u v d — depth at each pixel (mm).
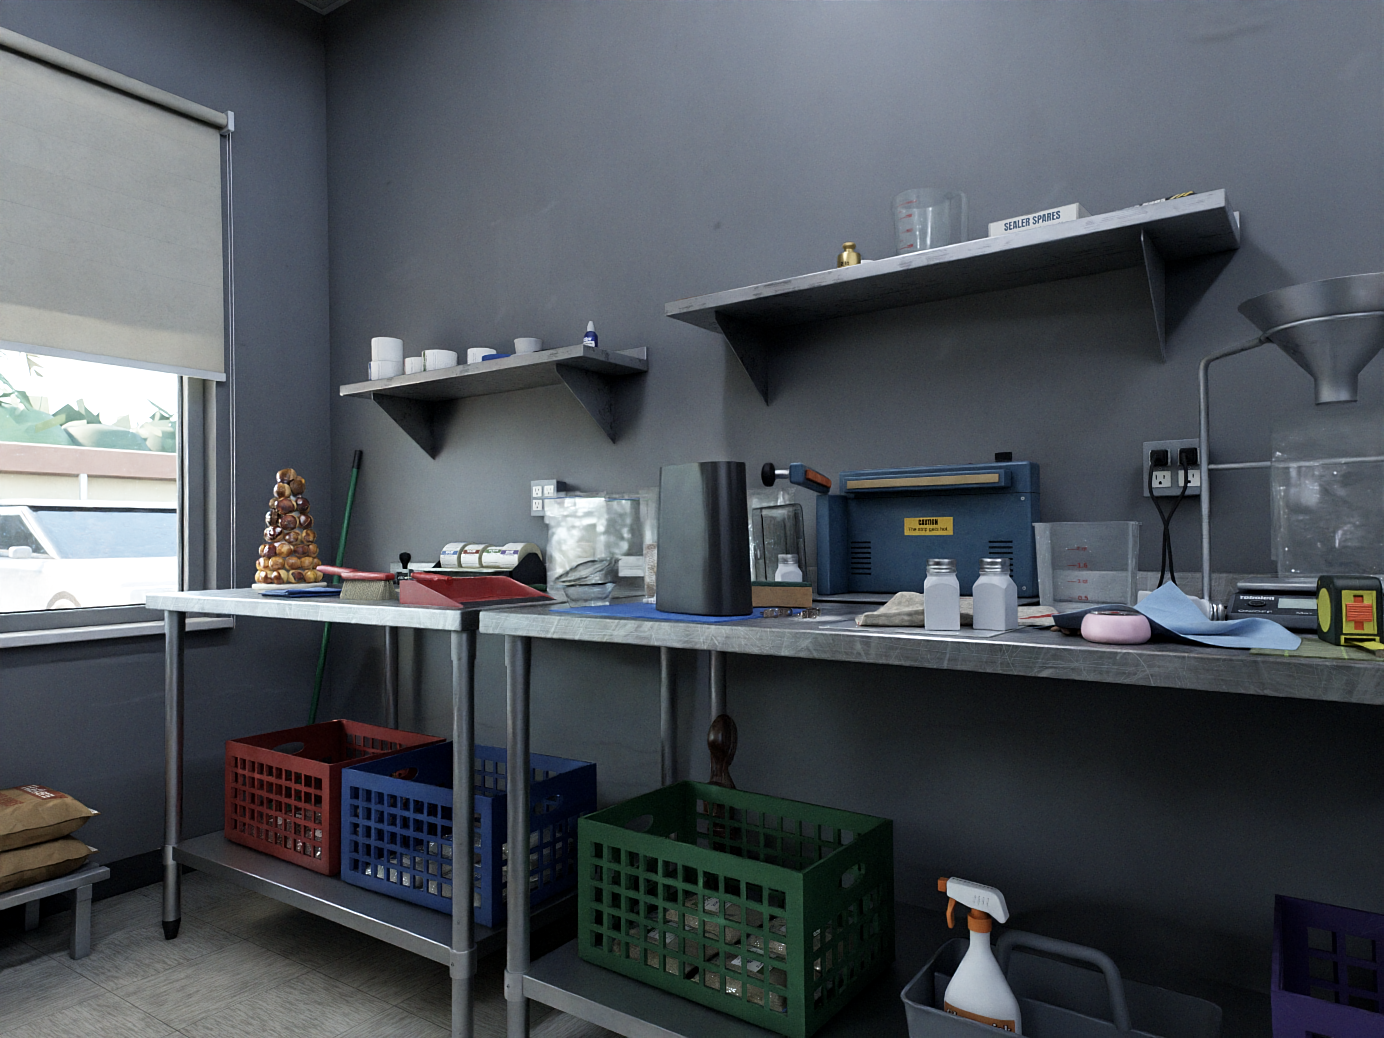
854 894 1540
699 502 1480
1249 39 1646
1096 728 1777
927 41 1986
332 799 2125
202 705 2885
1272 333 1320
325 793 2128
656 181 2413
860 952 1553
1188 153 1696
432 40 2940
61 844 2280
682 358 2360
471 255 2832
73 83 2626
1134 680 1028
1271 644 1039
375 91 3111
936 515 1816
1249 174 1642
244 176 3028
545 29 2651
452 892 1885
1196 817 1681
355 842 2110
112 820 2679
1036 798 1841
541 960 1690
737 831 2252
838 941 1491
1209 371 1672
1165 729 1709
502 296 2751
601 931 1651
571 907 1991
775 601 1639
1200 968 1678
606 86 2515
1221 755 1658
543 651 2643
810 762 2136
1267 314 1311
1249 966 1635
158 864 2774
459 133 2865
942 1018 1290
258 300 3055
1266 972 1621
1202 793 1675
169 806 2373
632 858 1801
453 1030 1729
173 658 2379
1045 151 1841
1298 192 1600
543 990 1606
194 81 2907
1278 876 1610
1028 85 1862
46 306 2550
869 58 2064
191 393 2943
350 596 2046
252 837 2319
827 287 1849
